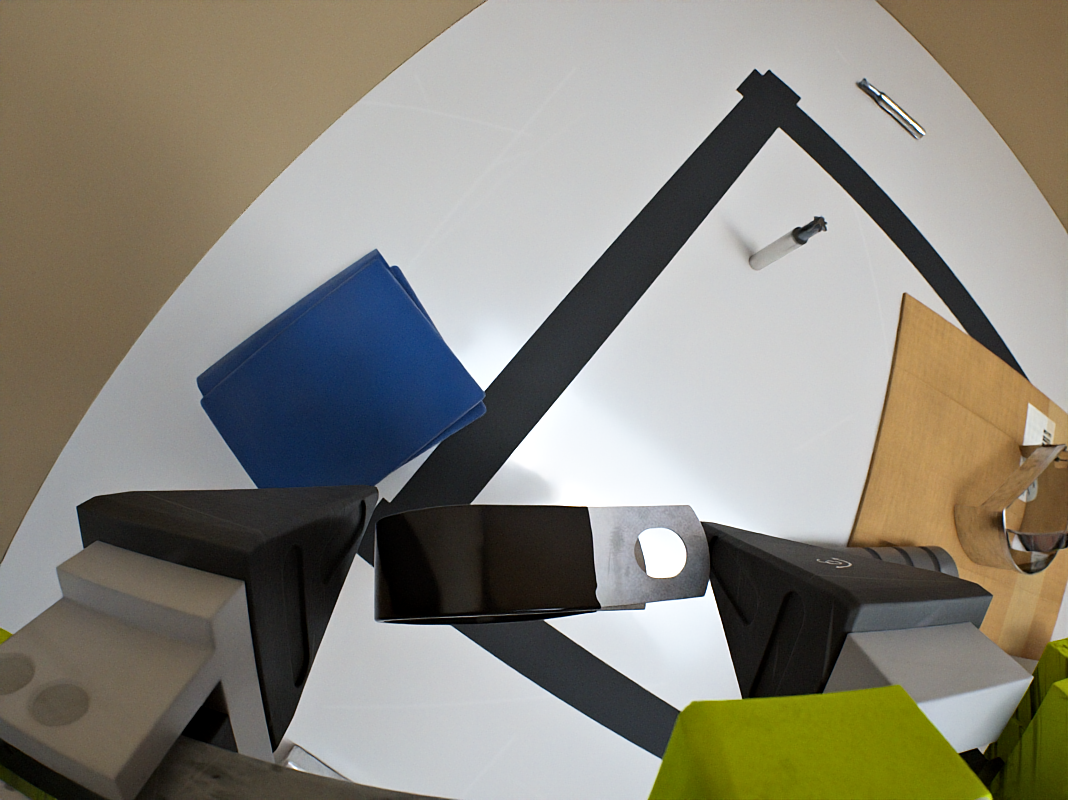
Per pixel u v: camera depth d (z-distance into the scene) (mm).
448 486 249
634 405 266
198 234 225
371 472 224
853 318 290
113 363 225
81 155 132
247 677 52
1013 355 314
